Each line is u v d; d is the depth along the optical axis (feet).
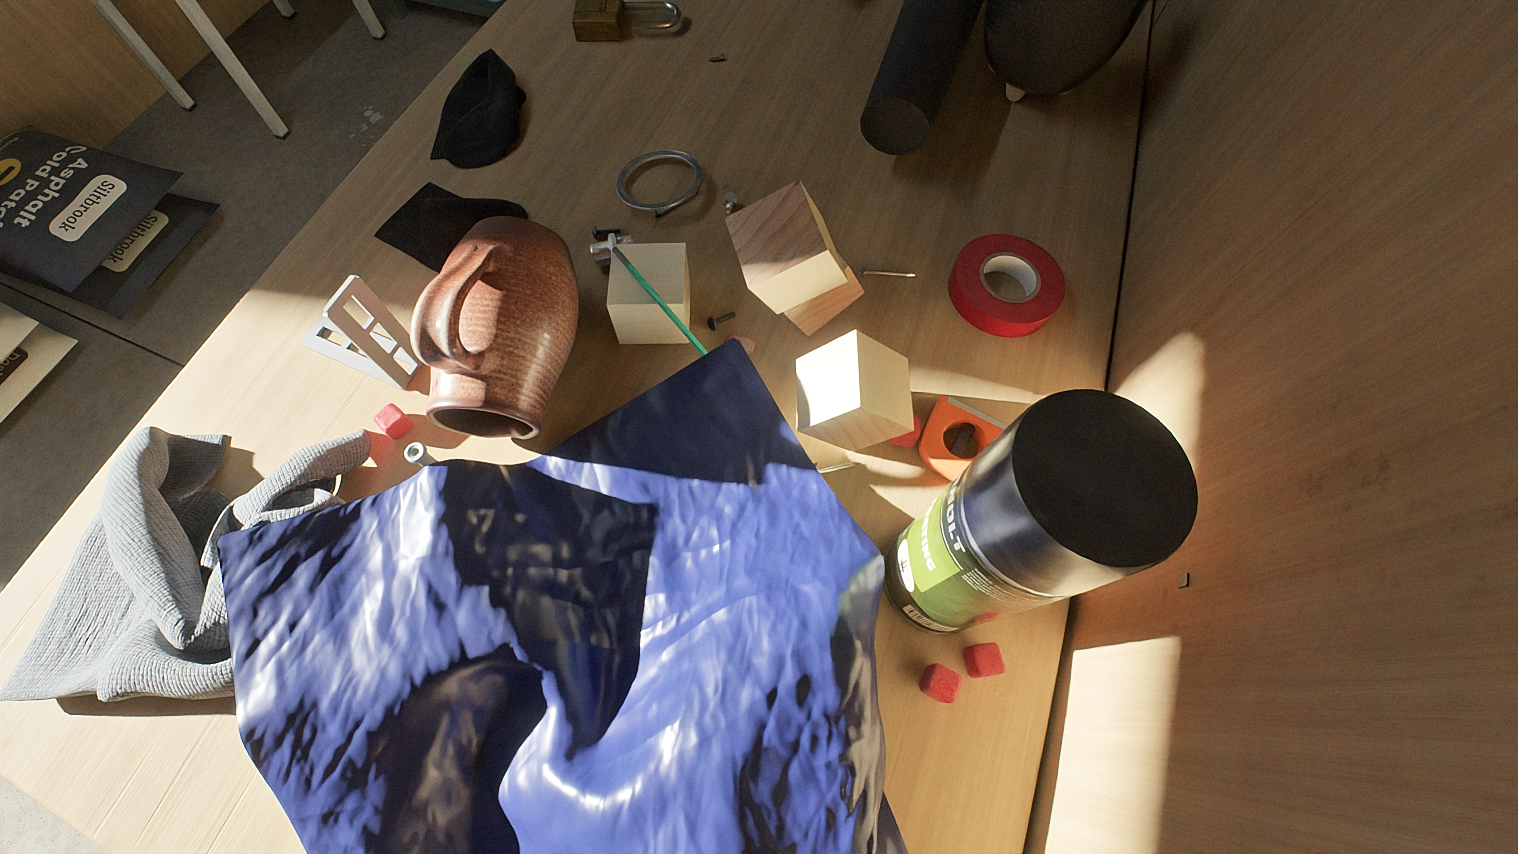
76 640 1.174
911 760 1.086
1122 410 0.678
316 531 1.102
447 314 1.055
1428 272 0.643
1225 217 1.131
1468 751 0.455
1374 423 0.652
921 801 1.057
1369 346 0.694
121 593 1.226
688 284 1.470
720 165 1.714
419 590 1.052
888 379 1.224
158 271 5.132
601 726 1.041
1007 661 1.153
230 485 1.336
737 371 1.328
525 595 1.102
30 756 1.103
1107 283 1.521
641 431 1.323
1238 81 1.252
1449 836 0.446
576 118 1.810
